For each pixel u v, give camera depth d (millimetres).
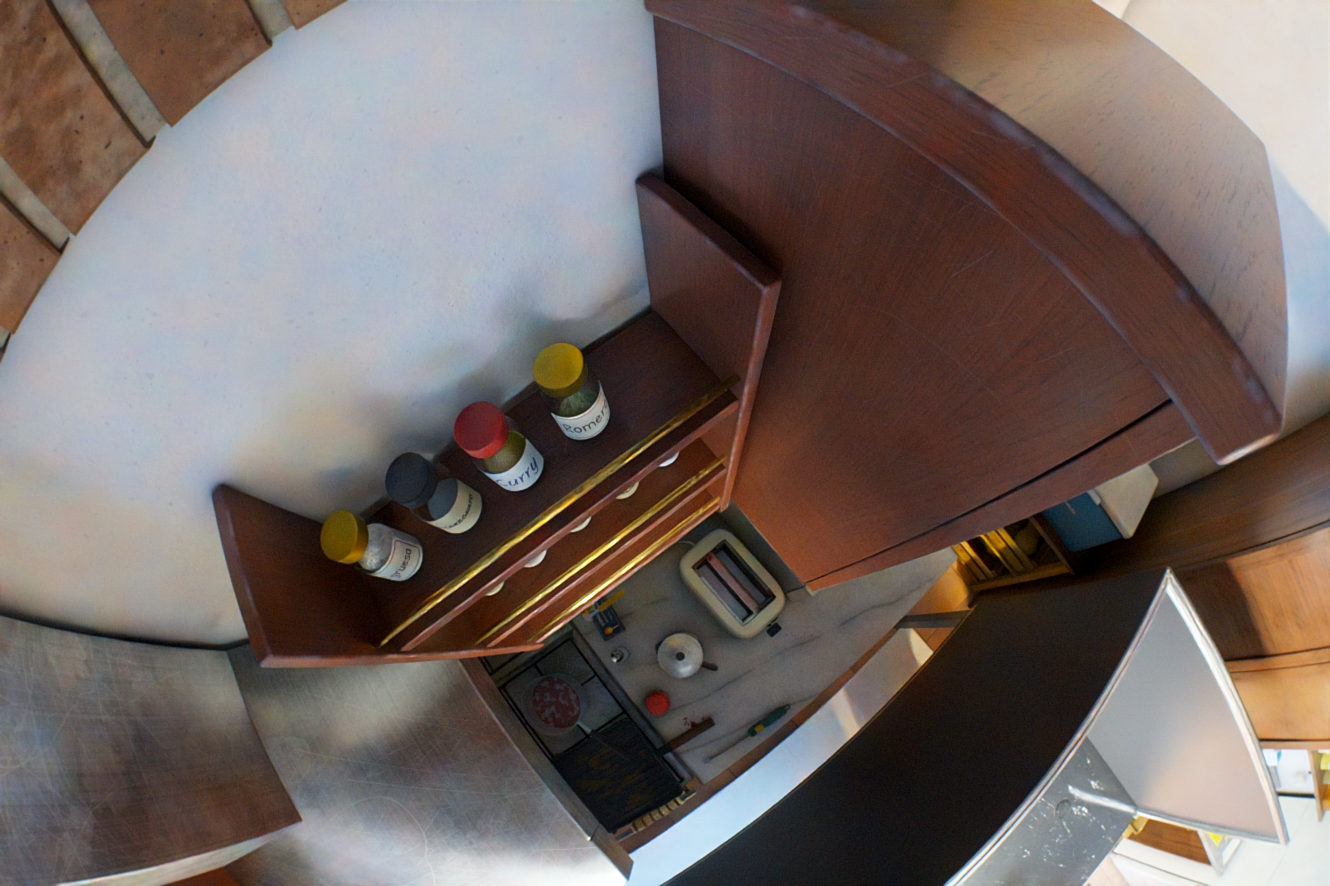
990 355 188
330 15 108
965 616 1287
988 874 924
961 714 828
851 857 651
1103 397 143
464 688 507
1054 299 142
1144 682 731
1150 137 119
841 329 274
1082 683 574
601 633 1210
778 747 1673
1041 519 1414
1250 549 600
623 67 227
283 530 283
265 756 295
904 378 252
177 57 64
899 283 210
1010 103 113
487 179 237
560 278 345
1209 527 811
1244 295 88
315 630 253
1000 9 161
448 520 332
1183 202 102
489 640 521
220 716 273
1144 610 557
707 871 940
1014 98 114
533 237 296
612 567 737
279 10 84
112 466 152
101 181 68
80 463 129
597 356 431
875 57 128
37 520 106
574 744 1135
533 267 318
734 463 573
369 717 407
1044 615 865
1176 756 677
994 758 614
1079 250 115
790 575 1060
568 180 276
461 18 149
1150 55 190
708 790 1803
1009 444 207
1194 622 529
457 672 517
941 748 776
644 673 1191
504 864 373
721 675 1186
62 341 92
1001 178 124
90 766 101
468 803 406
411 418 347
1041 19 166
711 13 167
